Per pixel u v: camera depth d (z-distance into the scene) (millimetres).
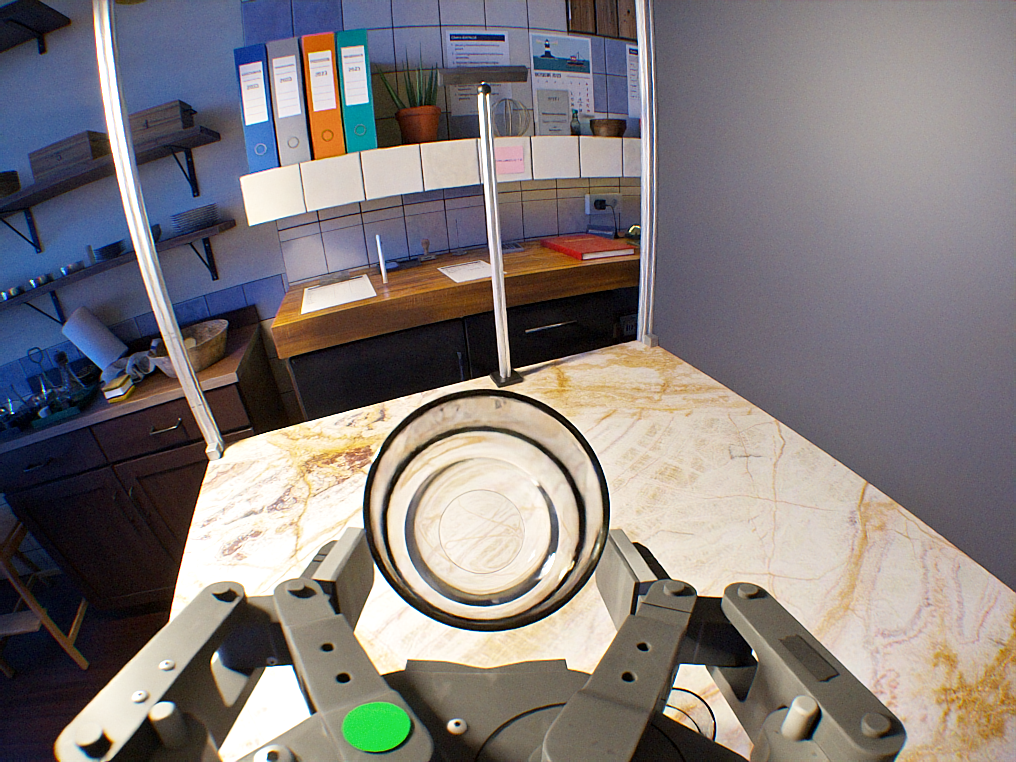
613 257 1333
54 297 962
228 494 684
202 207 991
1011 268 320
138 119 780
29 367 994
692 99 745
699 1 611
